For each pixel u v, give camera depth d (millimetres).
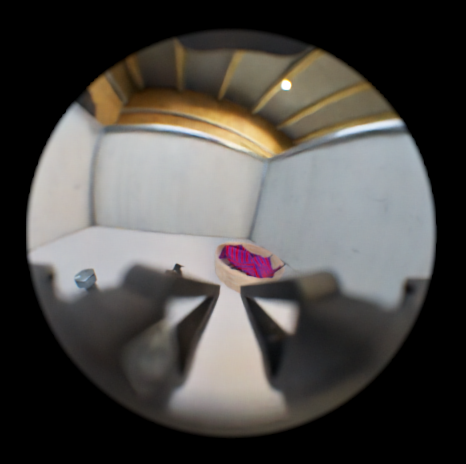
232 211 639
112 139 195
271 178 568
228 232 677
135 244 302
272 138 1222
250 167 584
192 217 557
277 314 167
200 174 493
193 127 794
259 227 672
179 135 364
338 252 227
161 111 521
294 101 537
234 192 602
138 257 241
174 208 493
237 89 540
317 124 749
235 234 699
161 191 437
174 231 530
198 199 535
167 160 393
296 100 509
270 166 577
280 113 833
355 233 173
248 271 275
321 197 288
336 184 225
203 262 329
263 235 626
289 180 441
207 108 725
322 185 278
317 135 925
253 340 111
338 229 232
